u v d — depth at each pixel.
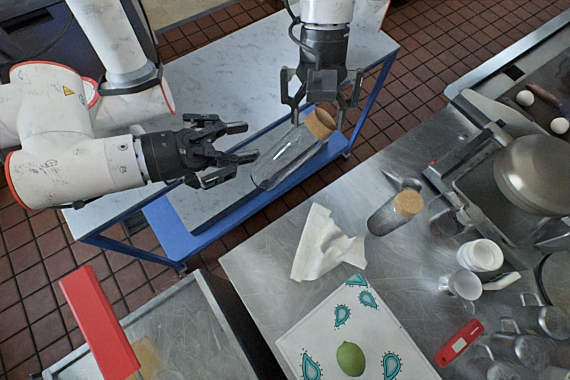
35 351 1.402
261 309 0.691
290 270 0.731
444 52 2.360
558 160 0.637
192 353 0.651
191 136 0.423
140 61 0.631
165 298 0.684
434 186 0.844
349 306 0.699
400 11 2.561
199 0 2.538
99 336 0.404
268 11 2.506
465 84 1.000
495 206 0.766
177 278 1.562
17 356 1.390
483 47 2.399
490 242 0.697
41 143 0.337
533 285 0.734
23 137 0.342
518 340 0.606
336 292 0.712
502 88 1.041
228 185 1.457
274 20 1.082
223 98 0.919
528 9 2.629
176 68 0.966
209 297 0.685
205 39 2.337
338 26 0.384
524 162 0.638
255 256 0.743
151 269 1.578
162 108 0.696
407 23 2.496
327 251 0.733
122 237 1.646
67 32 1.318
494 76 1.065
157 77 0.657
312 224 0.777
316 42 0.390
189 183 0.477
